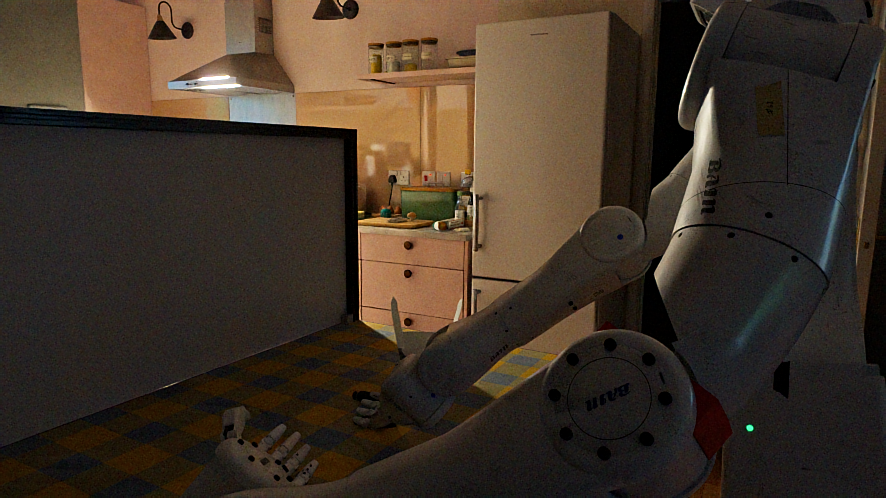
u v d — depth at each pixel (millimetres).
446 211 3354
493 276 2840
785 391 576
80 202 1207
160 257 1373
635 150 3052
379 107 3746
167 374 1415
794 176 356
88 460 1074
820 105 370
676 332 346
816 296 352
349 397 1361
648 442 318
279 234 1690
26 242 1128
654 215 821
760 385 353
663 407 326
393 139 3728
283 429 764
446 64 3498
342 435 1177
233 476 485
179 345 1437
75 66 1437
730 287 343
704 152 402
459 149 3524
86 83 4276
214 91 4052
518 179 2717
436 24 3495
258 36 3961
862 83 371
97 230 1242
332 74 3887
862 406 549
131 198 1300
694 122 439
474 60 3185
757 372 343
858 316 568
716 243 357
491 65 2707
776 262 342
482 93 2745
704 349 338
